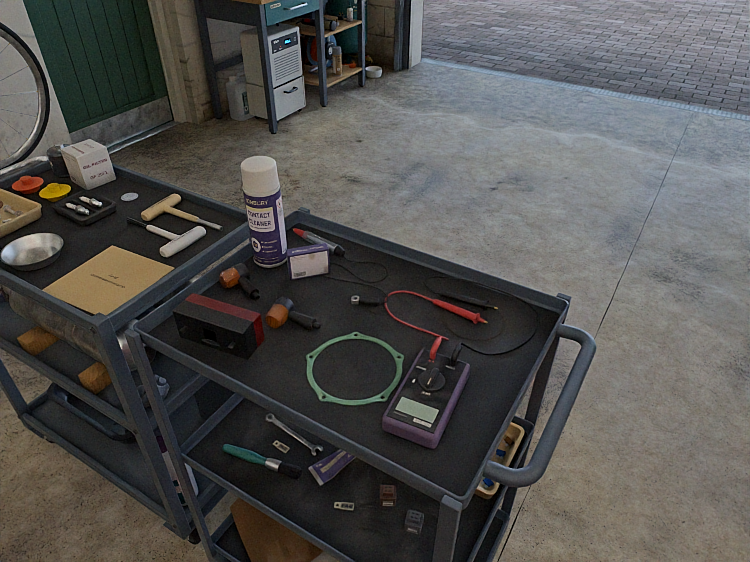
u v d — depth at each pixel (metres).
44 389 1.924
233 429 1.161
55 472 1.670
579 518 1.559
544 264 2.505
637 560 1.468
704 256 2.557
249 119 3.822
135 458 1.534
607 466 1.690
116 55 3.282
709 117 3.868
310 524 0.999
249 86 3.664
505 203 2.932
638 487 1.635
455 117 3.858
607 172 3.213
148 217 1.254
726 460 1.707
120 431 1.600
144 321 0.909
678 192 3.029
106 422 1.625
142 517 1.558
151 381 0.936
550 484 1.642
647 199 2.968
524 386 0.793
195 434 1.126
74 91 3.139
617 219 2.808
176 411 1.662
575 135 3.622
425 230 2.724
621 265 2.500
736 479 1.656
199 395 1.561
